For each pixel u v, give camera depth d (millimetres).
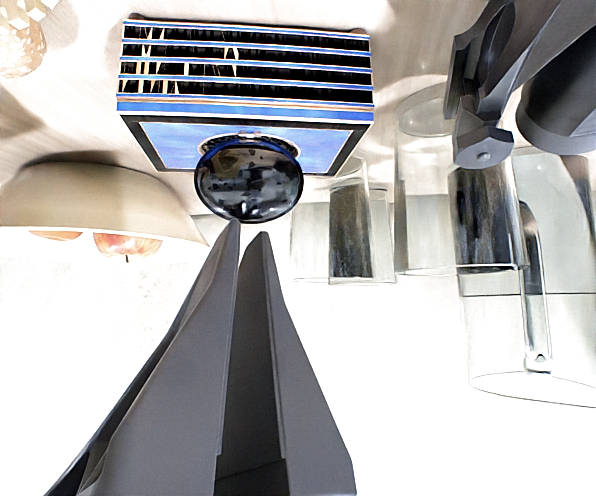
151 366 112
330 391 422
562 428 375
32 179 260
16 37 123
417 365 409
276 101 137
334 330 431
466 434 389
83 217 239
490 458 381
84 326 493
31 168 274
